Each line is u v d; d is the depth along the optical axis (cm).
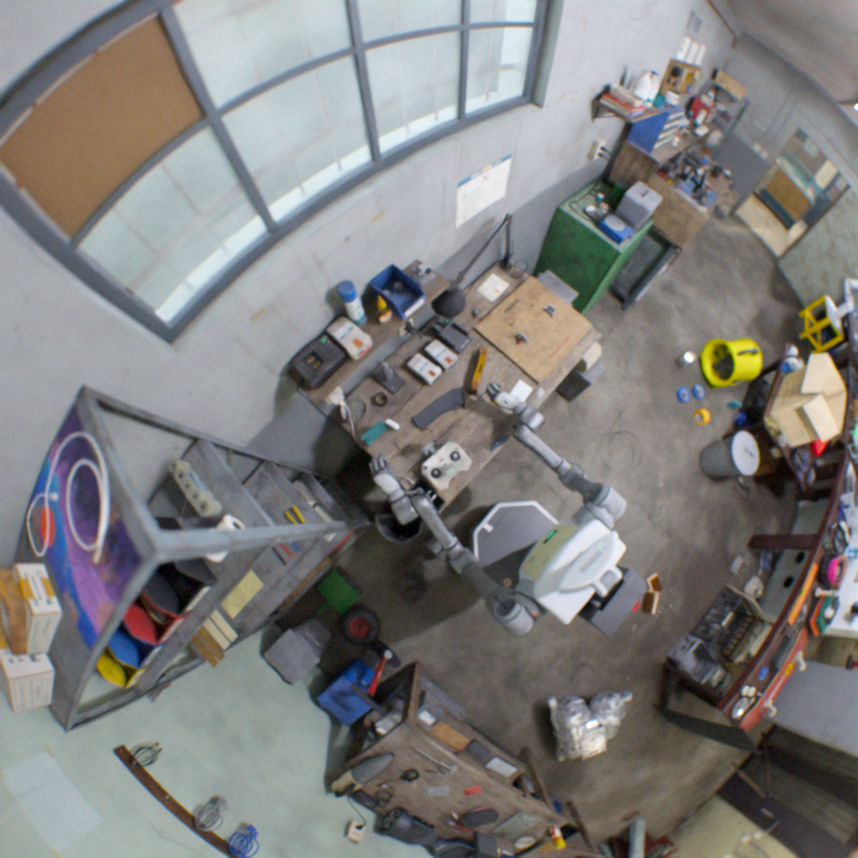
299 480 166.8
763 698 106.2
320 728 147.6
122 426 60.0
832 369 126.5
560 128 96.2
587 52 57.9
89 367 43.8
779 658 109.6
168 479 83.1
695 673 188.5
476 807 110.2
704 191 160.0
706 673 177.9
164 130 27.8
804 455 163.4
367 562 210.8
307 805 91.8
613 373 232.3
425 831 97.4
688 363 234.0
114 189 29.0
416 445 142.7
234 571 78.4
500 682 194.7
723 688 183.1
